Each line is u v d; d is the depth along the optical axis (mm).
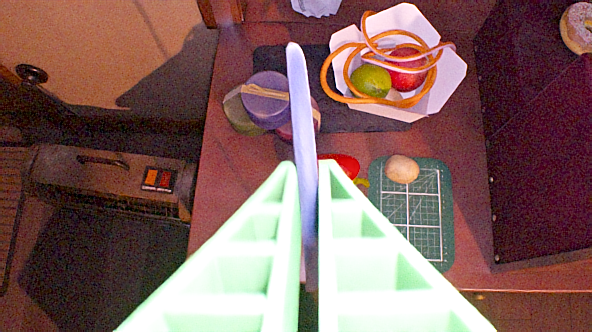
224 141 633
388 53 628
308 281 113
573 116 384
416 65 562
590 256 339
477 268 553
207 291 66
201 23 722
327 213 74
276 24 701
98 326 1067
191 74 904
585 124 363
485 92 611
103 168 895
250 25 703
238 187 608
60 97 1057
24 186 909
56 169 899
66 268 1124
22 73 910
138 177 884
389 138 622
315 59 669
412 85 582
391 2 708
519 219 488
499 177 552
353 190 81
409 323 53
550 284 539
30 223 1172
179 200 865
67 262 1129
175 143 1235
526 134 481
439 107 542
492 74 586
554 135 418
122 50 821
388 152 615
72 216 1174
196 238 585
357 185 601
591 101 354
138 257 1126
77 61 870
